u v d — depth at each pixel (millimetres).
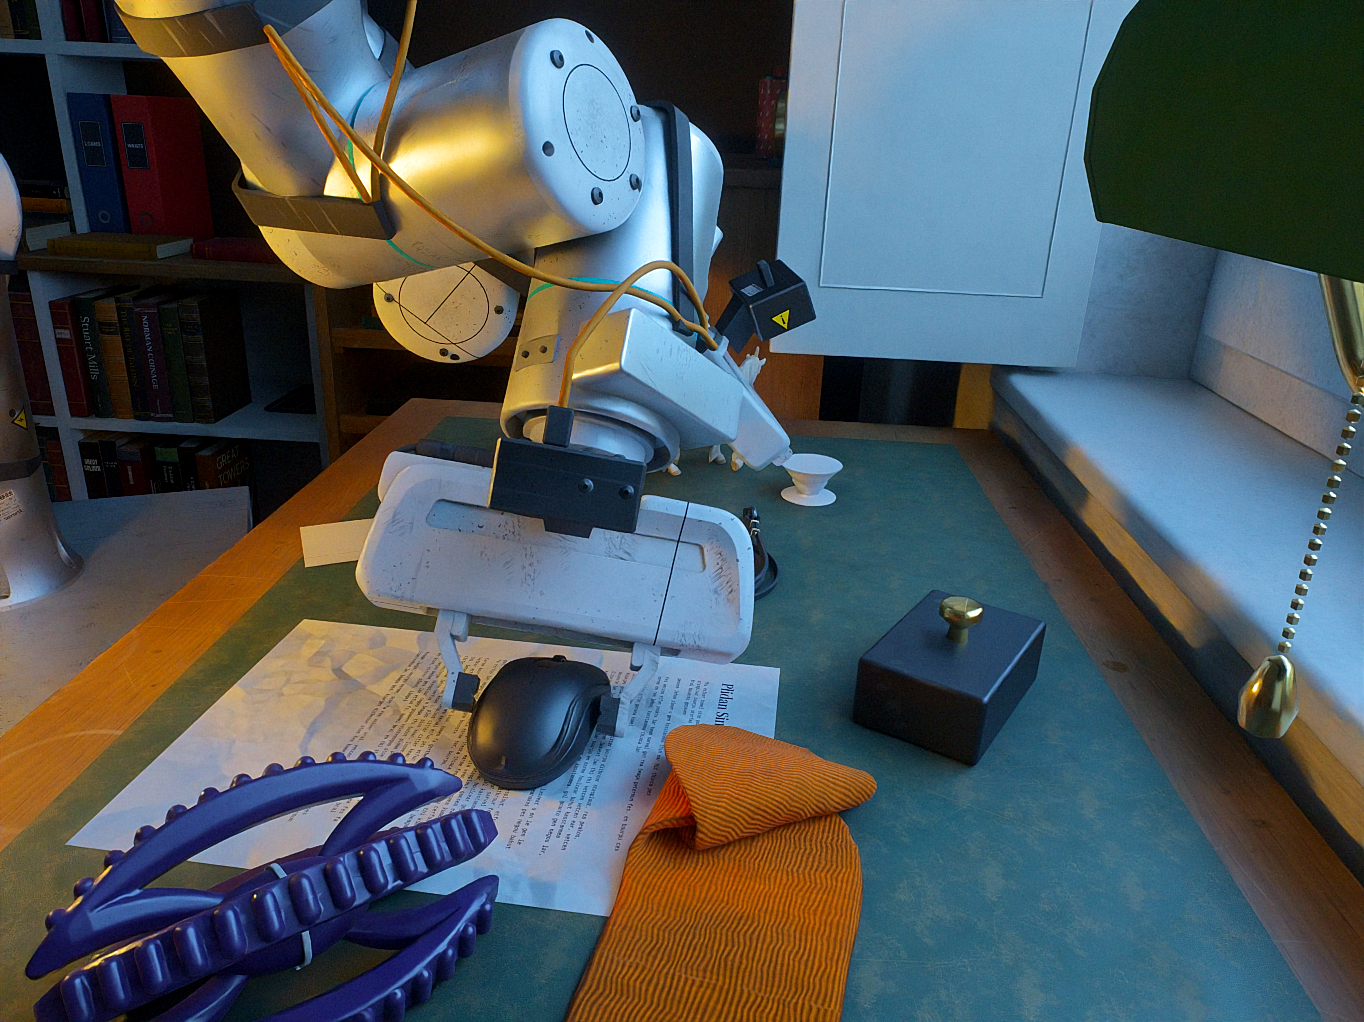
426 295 686
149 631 600
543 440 451
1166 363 1031
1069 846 451
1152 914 414
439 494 506
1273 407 868
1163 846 454
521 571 499
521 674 494
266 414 2155
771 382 1148
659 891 409
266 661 571
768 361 1139
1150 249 991
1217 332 935
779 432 713
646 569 506
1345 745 438
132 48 1963
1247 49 158
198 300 2012
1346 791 482
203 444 2126
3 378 905
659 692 557
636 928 390
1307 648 490
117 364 2038
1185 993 376
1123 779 500
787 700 555
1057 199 944
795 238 971
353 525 758
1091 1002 370
